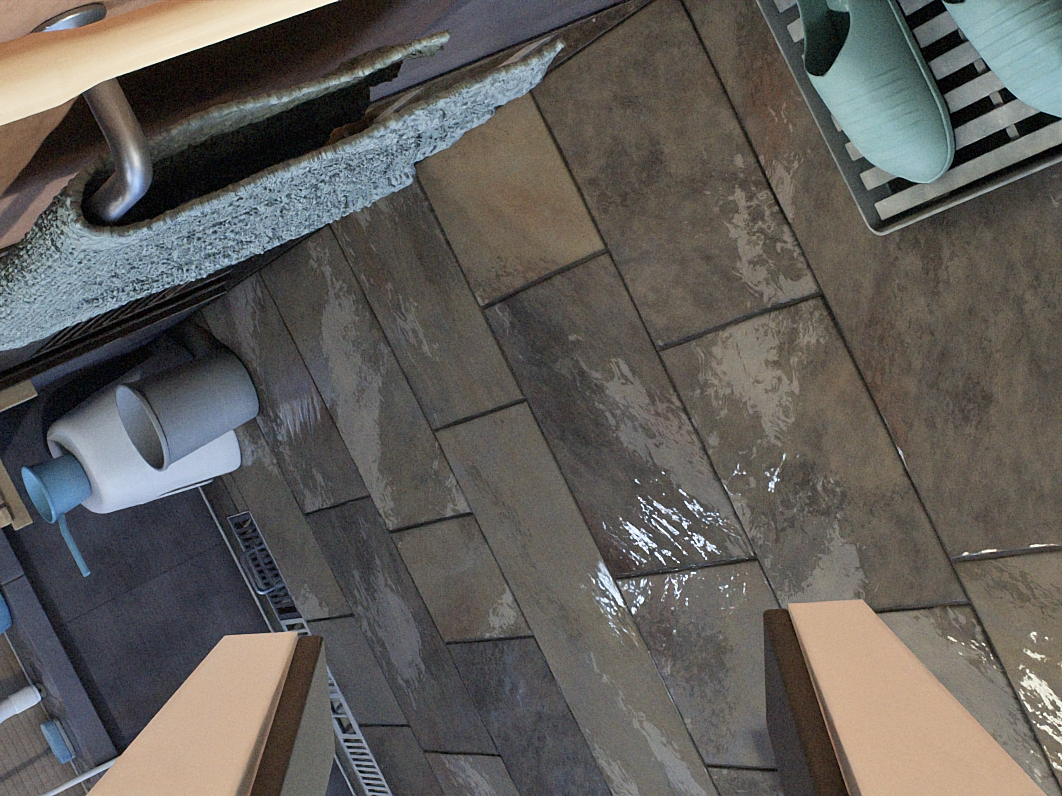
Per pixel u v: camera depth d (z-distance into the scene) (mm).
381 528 3351
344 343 3123
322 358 3231
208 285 3435
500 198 2495
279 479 3669
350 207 1342
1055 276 1733
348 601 3651
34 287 1109
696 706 2671
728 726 2620
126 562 3992
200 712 124
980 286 1819
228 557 4100
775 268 2072
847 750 112
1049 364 1791
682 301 2250
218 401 3500
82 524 3961
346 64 1113
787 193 1997
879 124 1690
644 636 2707
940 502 2016
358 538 3463
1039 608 1961
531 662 3074
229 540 4096
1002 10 1500
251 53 1235
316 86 1054
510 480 2843
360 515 3404
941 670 2148
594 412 2540
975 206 1777
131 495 3717
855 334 2010
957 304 1857
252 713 123
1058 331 1761
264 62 1291
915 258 1878
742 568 2406
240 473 3844
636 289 2321
